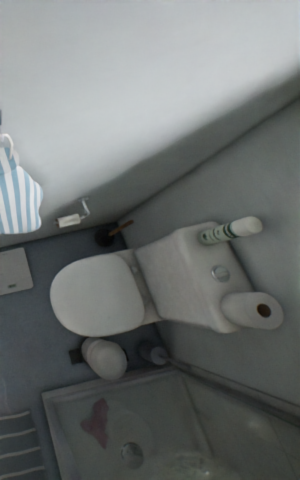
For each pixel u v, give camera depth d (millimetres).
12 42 347
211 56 457
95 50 389
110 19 347
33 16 320
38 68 397
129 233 1677
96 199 1162
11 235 1486
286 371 865
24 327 1623
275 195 781
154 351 1433
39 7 312
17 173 574
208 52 446
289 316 817
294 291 787
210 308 891
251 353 981
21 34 339
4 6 302
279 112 725
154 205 1360
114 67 430
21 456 1420
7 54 363
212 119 682
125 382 1420
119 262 1278
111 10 335
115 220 1761
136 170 921
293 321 809
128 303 1216
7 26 325
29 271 1703
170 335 1477
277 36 447
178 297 1048
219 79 525
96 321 1198
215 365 1180
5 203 654
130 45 395
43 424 1465
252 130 805
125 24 359
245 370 1025
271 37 446
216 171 959
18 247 1779
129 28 367
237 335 1026
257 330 936
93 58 403
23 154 636
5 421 1471
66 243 1776
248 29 417
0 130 487
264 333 912
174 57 439
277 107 701
